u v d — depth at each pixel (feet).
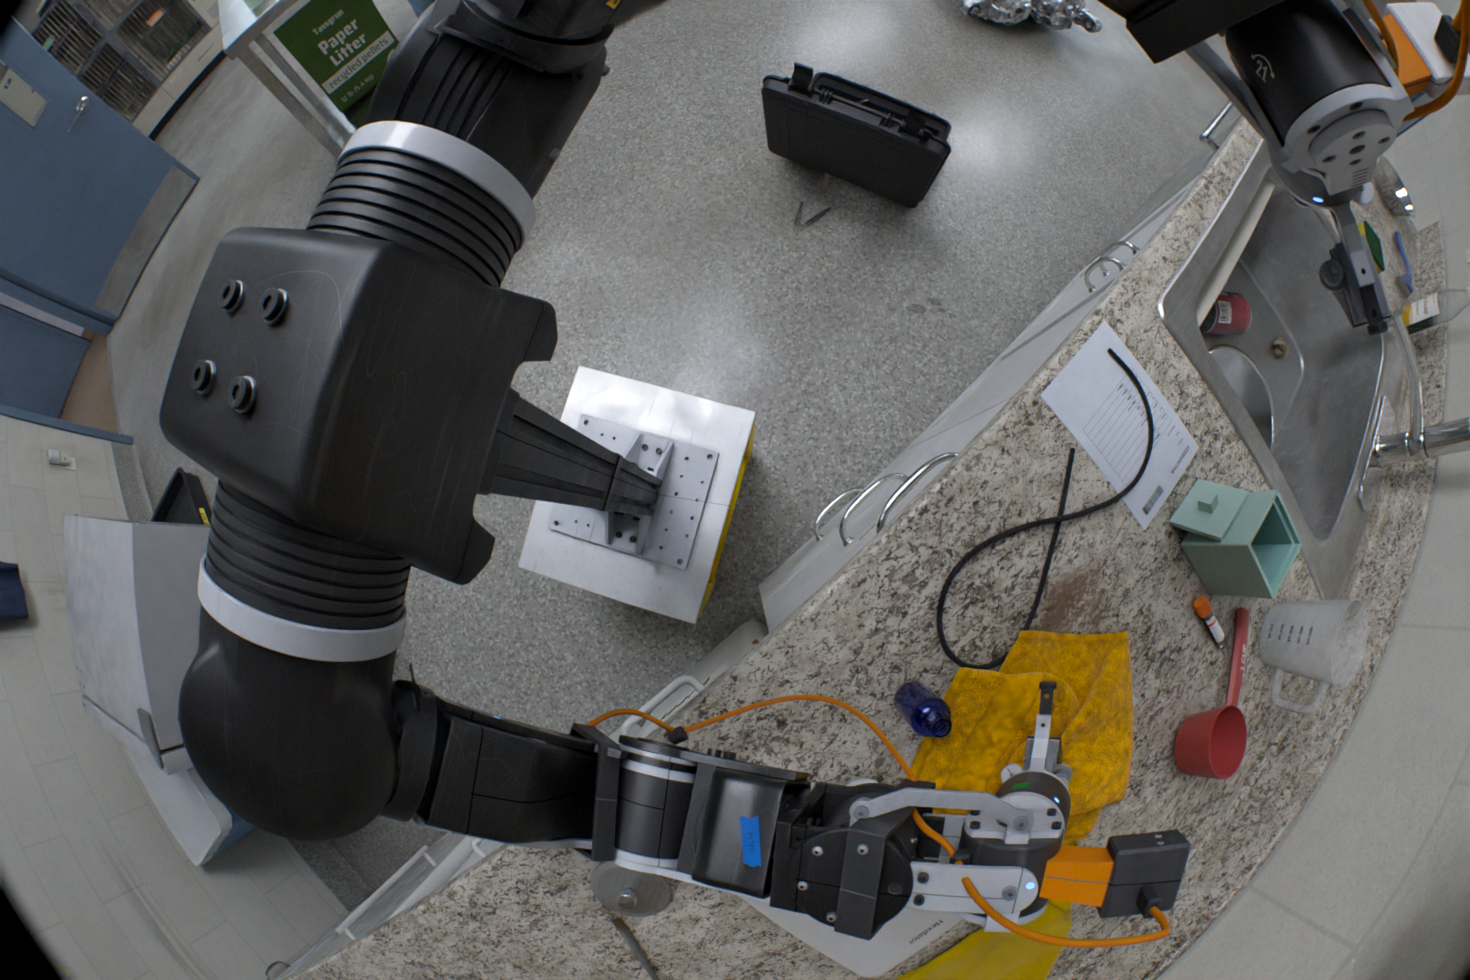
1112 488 1.502
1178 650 1.443
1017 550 1.468
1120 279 1.639
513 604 4.270
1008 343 4.712
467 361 0.637
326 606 0.495
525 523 4.361
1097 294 2.722
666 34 5.087
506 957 1.222
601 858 0.805
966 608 1.443
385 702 0.592
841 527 2.579
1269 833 1.085
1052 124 5.120
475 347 0.647
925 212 4.854
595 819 0.837
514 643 4.228
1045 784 0.899
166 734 1.437
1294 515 1.513
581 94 0.627
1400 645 1.072
